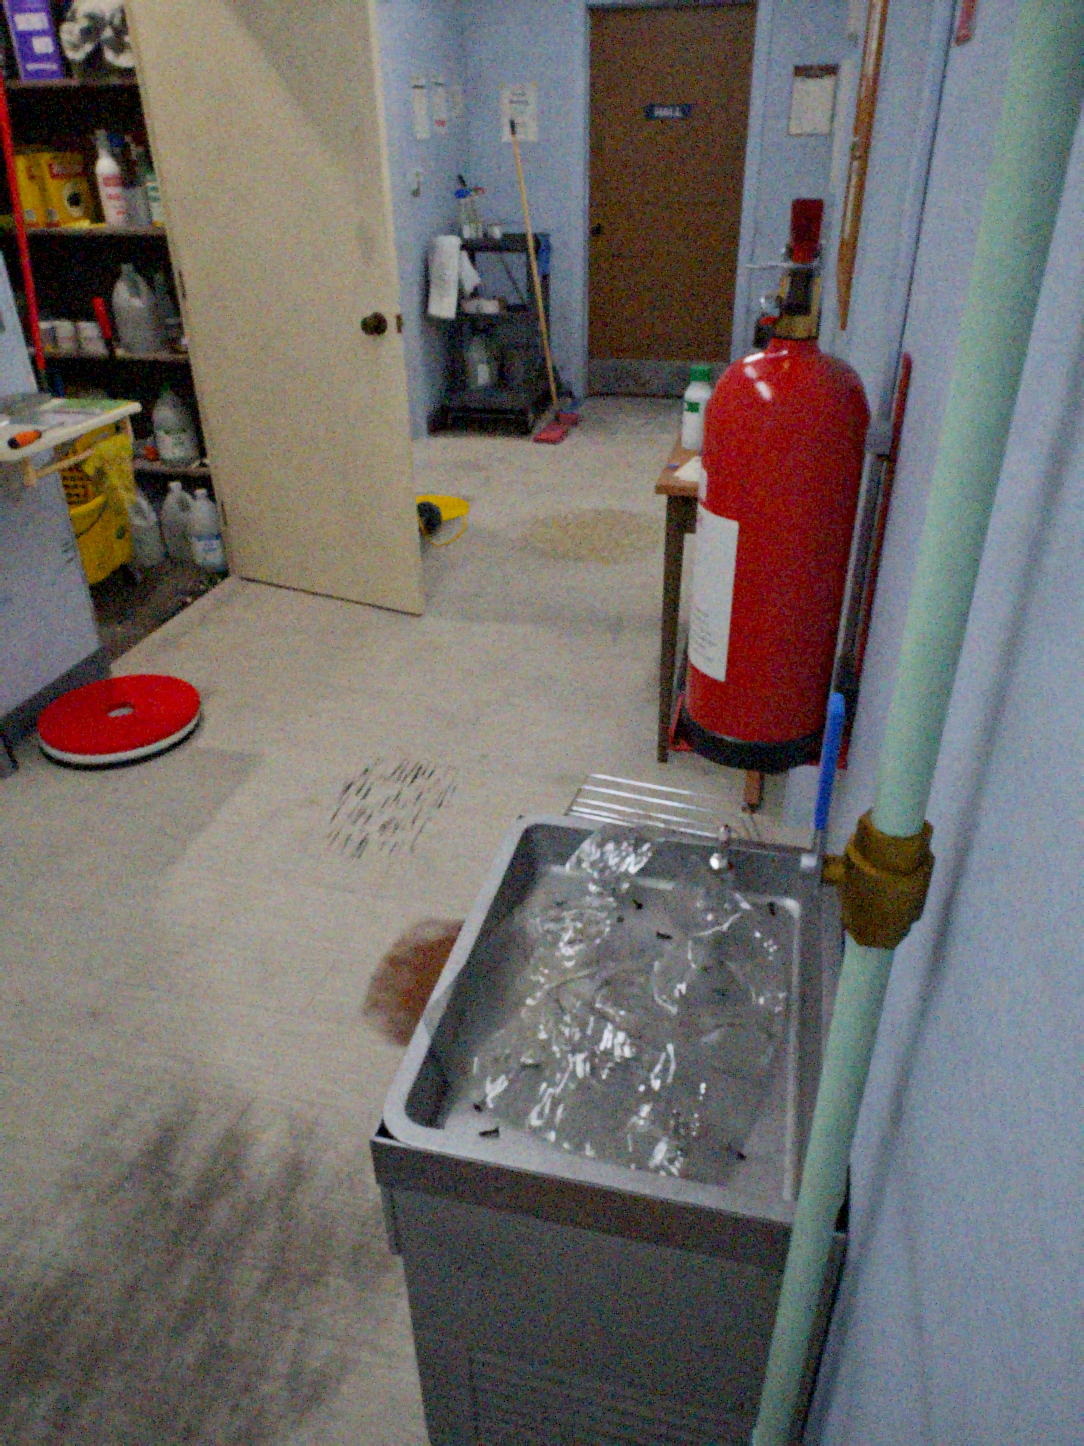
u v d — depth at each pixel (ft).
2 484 8.633
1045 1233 0.895
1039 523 1.192
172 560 13.064
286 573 12.098
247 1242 4.963
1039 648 1.130
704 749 3.333
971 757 1.424
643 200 19.124
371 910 7.095
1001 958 1.145
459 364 18.790
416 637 10.989
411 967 6.600
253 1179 5.265
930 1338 1.283
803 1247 1.860
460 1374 2.718
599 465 16.669
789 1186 2.310
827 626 3.077
